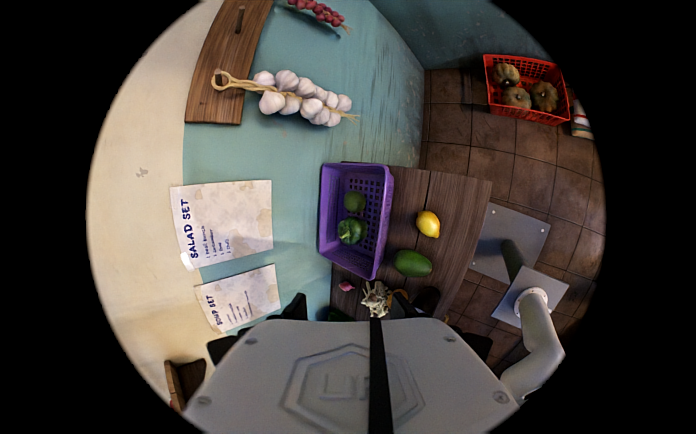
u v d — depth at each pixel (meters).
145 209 0.183
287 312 0.099
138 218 0.173
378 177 0.459
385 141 0.726
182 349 0.247
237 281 0.374
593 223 0.293
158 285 0.214
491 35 0.330
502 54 0.413
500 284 0.792
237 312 0.384
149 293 0.193
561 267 0.475
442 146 0.973
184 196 0.244
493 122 0.704
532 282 0.301
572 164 0.380
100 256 0.096
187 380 0.198
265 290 0.448
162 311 0.216
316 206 0.529
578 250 0.383
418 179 0.387
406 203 0.418
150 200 0.190
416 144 1.008
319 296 0.658
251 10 0.161
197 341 0.288
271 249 0.443
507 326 0.722
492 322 0.811
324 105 0.363
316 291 0.635
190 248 0.270
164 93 0.147
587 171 0.299
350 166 0.431
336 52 0.394
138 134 0.136
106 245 0.110
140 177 0.163
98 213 0.092
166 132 0.182
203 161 0.261
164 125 0.174
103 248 0.104
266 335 0.057
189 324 0.273
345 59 0.429
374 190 0.474
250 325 0.429
